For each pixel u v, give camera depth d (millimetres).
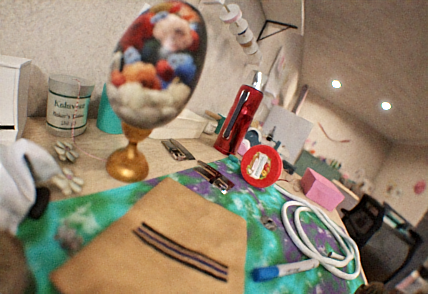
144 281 86
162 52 122
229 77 752
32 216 65
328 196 432
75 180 134
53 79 145
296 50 1648
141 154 230
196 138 545
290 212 316
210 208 214
